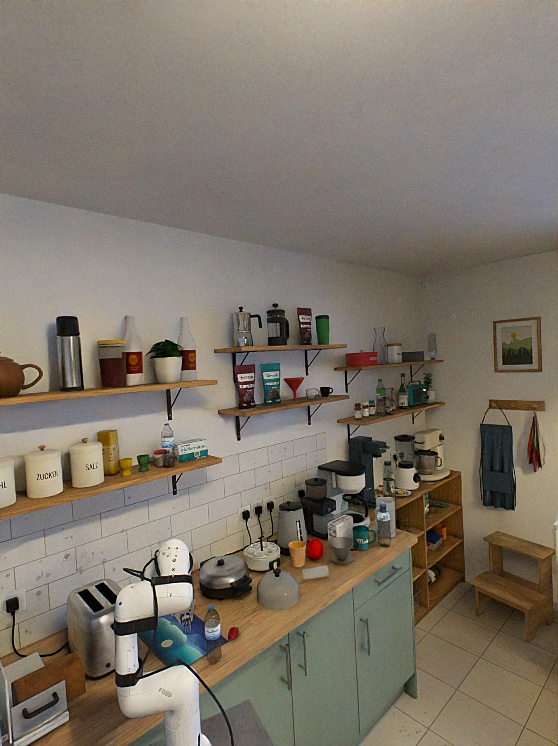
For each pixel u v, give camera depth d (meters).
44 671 1.133
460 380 3.216
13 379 1.269
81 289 1.581
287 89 0.947
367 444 2.571
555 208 1.878
